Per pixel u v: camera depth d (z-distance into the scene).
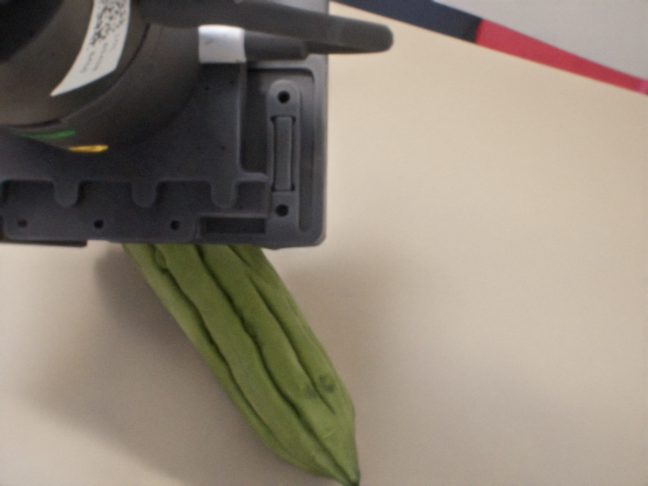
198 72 0.297
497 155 0.440
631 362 0.386
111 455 0.369
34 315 0.401
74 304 0.403
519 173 0.435
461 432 0.371
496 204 0.426
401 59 0.472
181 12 0.242
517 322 0.396
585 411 0.375
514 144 0.443
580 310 0.398
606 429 0.371
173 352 0.391
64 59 0.215
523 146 0.443
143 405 0.379
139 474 0.365
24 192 0.310
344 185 0.433
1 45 0.199
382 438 0.370
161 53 0.261
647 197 0.427
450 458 0.366
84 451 0.370
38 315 0.401
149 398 0.381
